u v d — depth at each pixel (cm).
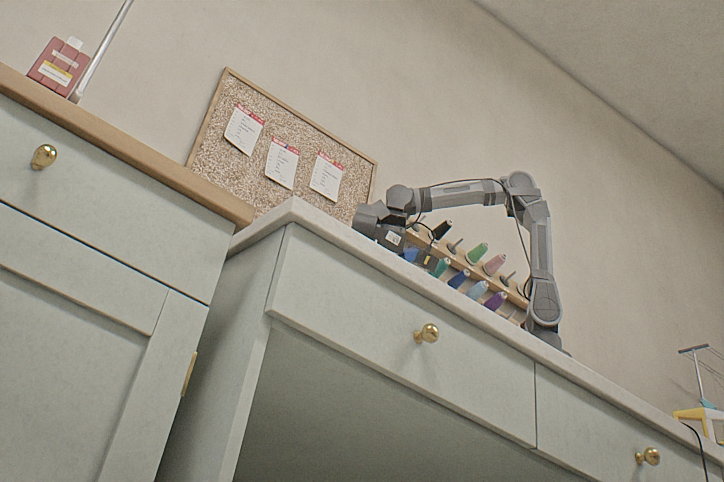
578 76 329.8
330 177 203.2
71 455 72.8
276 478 135.6
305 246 98.1
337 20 244.9
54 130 89.3
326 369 96.6
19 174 83.8
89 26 181.3
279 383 103.0
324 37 235.9
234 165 184.9
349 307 97.2
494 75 288.9
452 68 272.8
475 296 204.4
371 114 230.1
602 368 234.1
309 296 94.2
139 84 181.4
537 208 152.1
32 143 86.7
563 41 317.3
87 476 72.7
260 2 225.7
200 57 198.5
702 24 297.5
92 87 172.6
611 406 119.3
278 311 90.2
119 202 89.6
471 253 214.6
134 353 81.8
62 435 73.2
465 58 282.2
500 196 156.8
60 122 89.9
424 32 274.1
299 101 213.2
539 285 138.3
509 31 316.1
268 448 124.2
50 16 175.8
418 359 99.8
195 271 91.0
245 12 219.1
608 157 311.1
